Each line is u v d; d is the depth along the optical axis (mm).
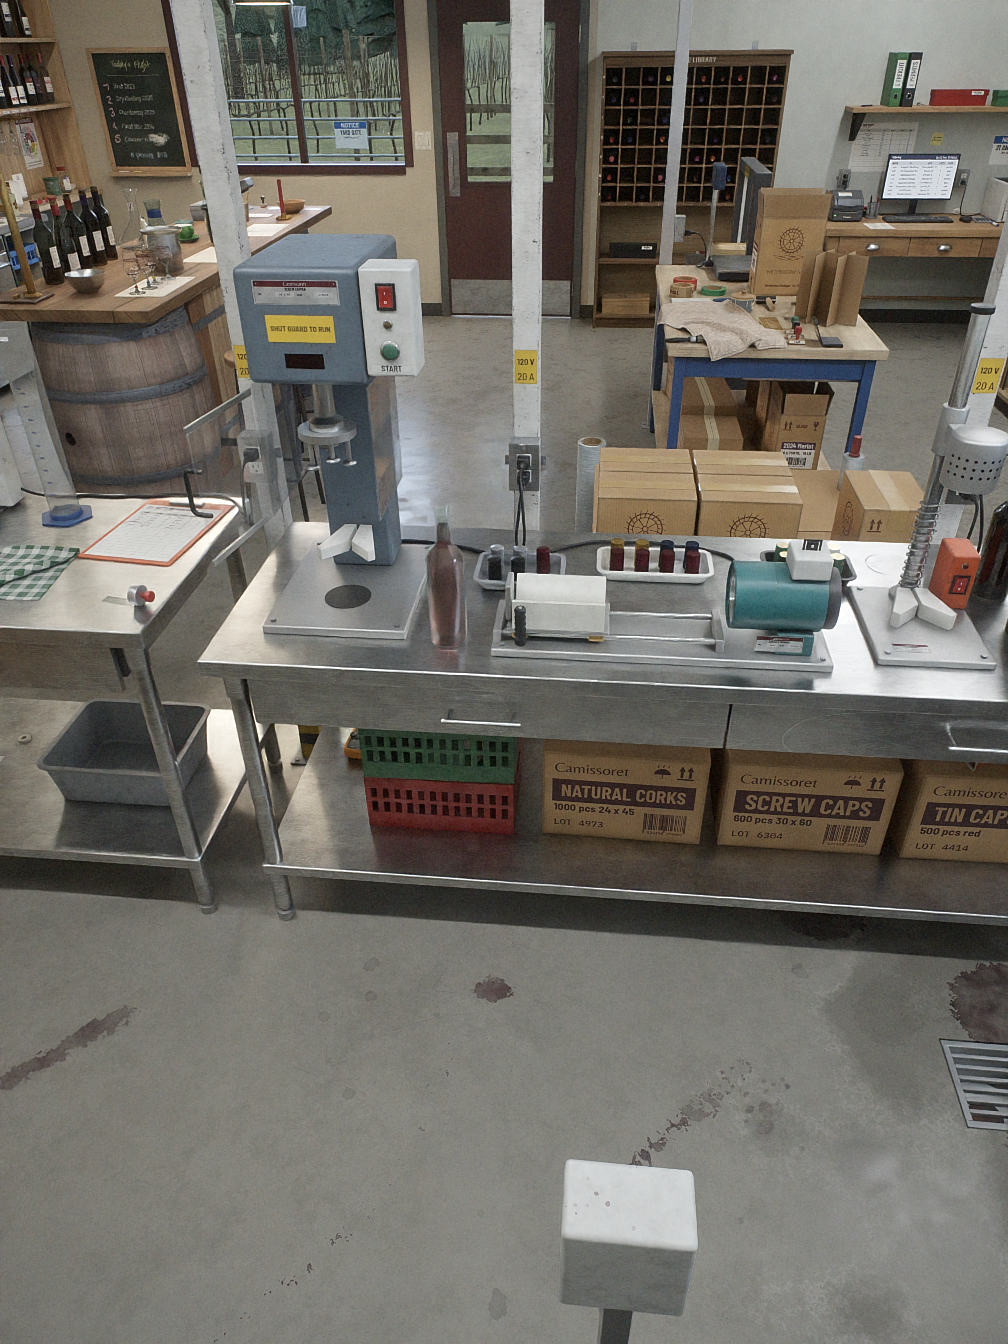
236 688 1876
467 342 6648
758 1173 1763
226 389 4556
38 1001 2098
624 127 6188
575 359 6266
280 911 2271
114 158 6873
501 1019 2046
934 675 1745
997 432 1605
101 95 6647
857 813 2107
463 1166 1780
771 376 3480
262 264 1552
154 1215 1711
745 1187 1742
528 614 1783
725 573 2086
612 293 7004
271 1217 1706
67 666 1880
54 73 6577
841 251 6125
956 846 2131
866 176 6461
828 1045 1985
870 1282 1607
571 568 2114
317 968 2164
